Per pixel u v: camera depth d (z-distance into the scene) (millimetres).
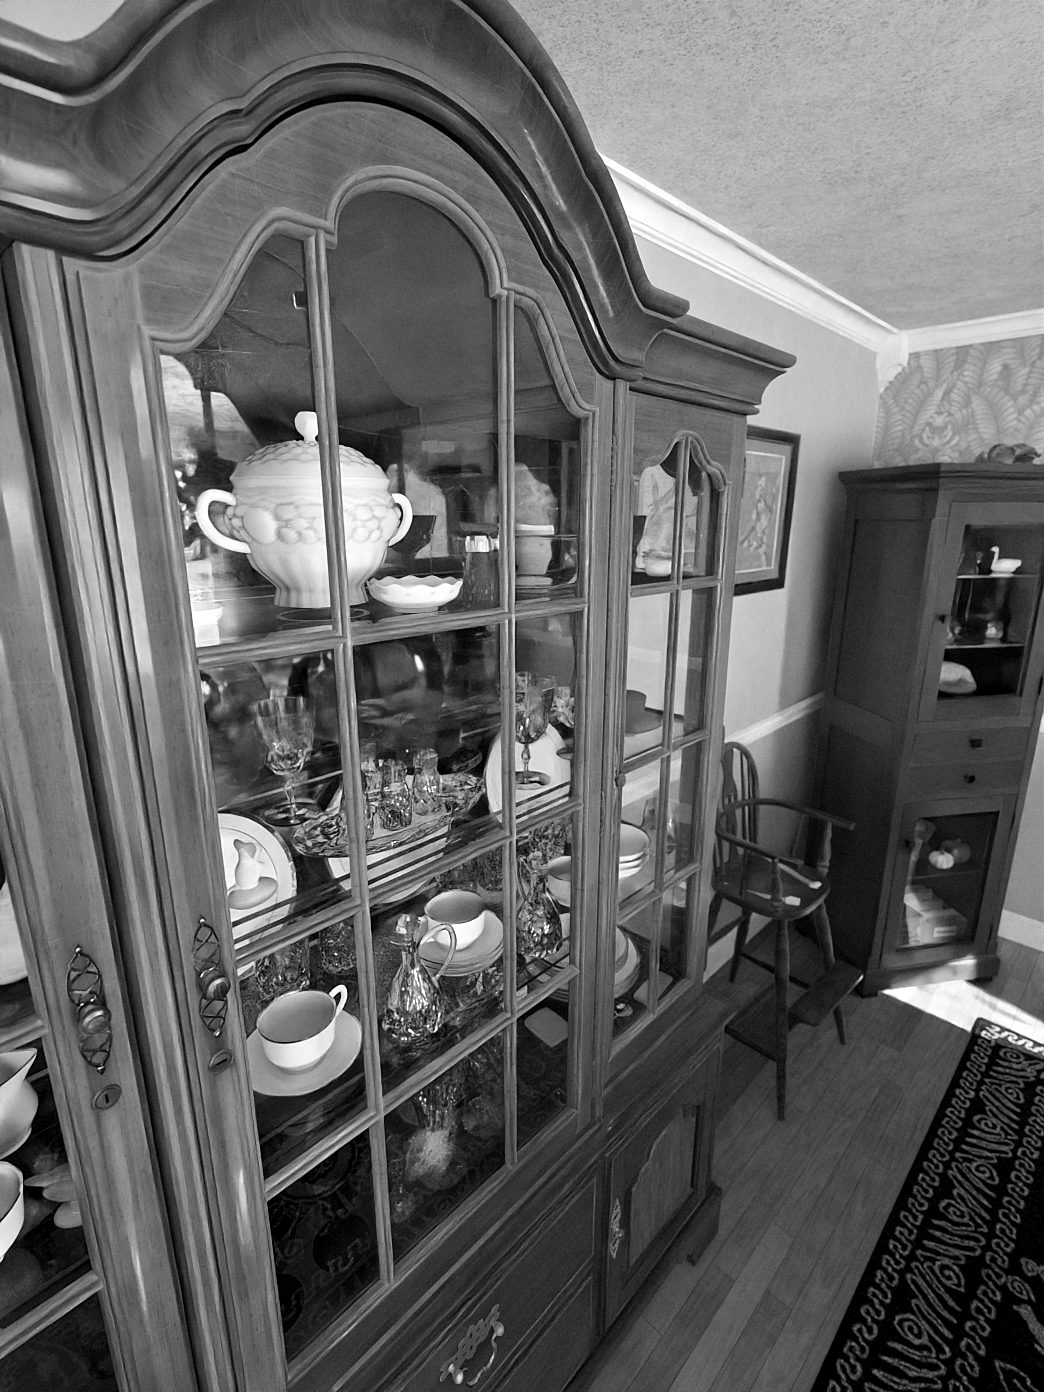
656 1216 1341
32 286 420
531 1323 1061
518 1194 1009
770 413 2064
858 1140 1827
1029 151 1263
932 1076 2035
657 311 808
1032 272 1898
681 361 942
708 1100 1428
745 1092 1978
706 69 1031
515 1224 988
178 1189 606
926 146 1247
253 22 463
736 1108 1925
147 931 544
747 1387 1311
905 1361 1347
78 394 450
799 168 1327
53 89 385
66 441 448
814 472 2366
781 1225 1609
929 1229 1596
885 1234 1584
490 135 628
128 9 392
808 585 2505
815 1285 1484
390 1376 817
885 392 2655
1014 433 2398
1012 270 1883
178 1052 579
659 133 1206
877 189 1413
